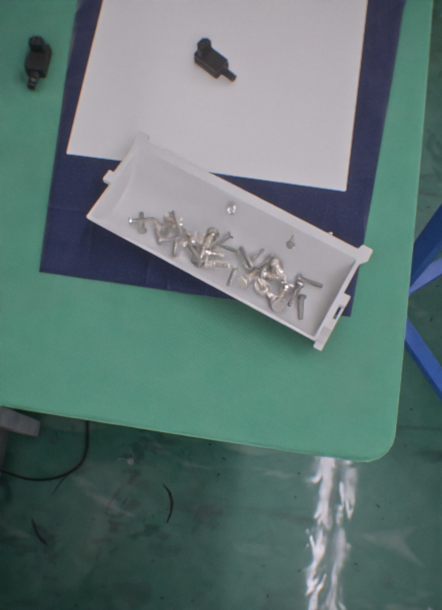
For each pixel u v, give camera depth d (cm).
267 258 93.3
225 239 93.9
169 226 96.0
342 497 174.6
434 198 193.9
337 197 97.2
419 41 103.4
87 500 175.0
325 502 174.4
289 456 177.2
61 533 173.0
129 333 92.9
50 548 172.2
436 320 185.5
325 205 96.9
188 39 103.5
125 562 171.3
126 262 95.2
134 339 92.7
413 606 168.1
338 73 101.9
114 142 99.5
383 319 93.1
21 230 96.6
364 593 169.0
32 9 105.4
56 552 171.9
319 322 92.2
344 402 90.4
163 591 169.5
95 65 102.6
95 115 100.6
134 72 102.2
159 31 103.9
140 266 95.0
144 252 95.5
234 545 172.0
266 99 100.9
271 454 177.4
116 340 92.7
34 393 91.1
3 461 177.1
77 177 98.3
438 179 195.3
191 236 93.1
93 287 94.5
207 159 98.7
